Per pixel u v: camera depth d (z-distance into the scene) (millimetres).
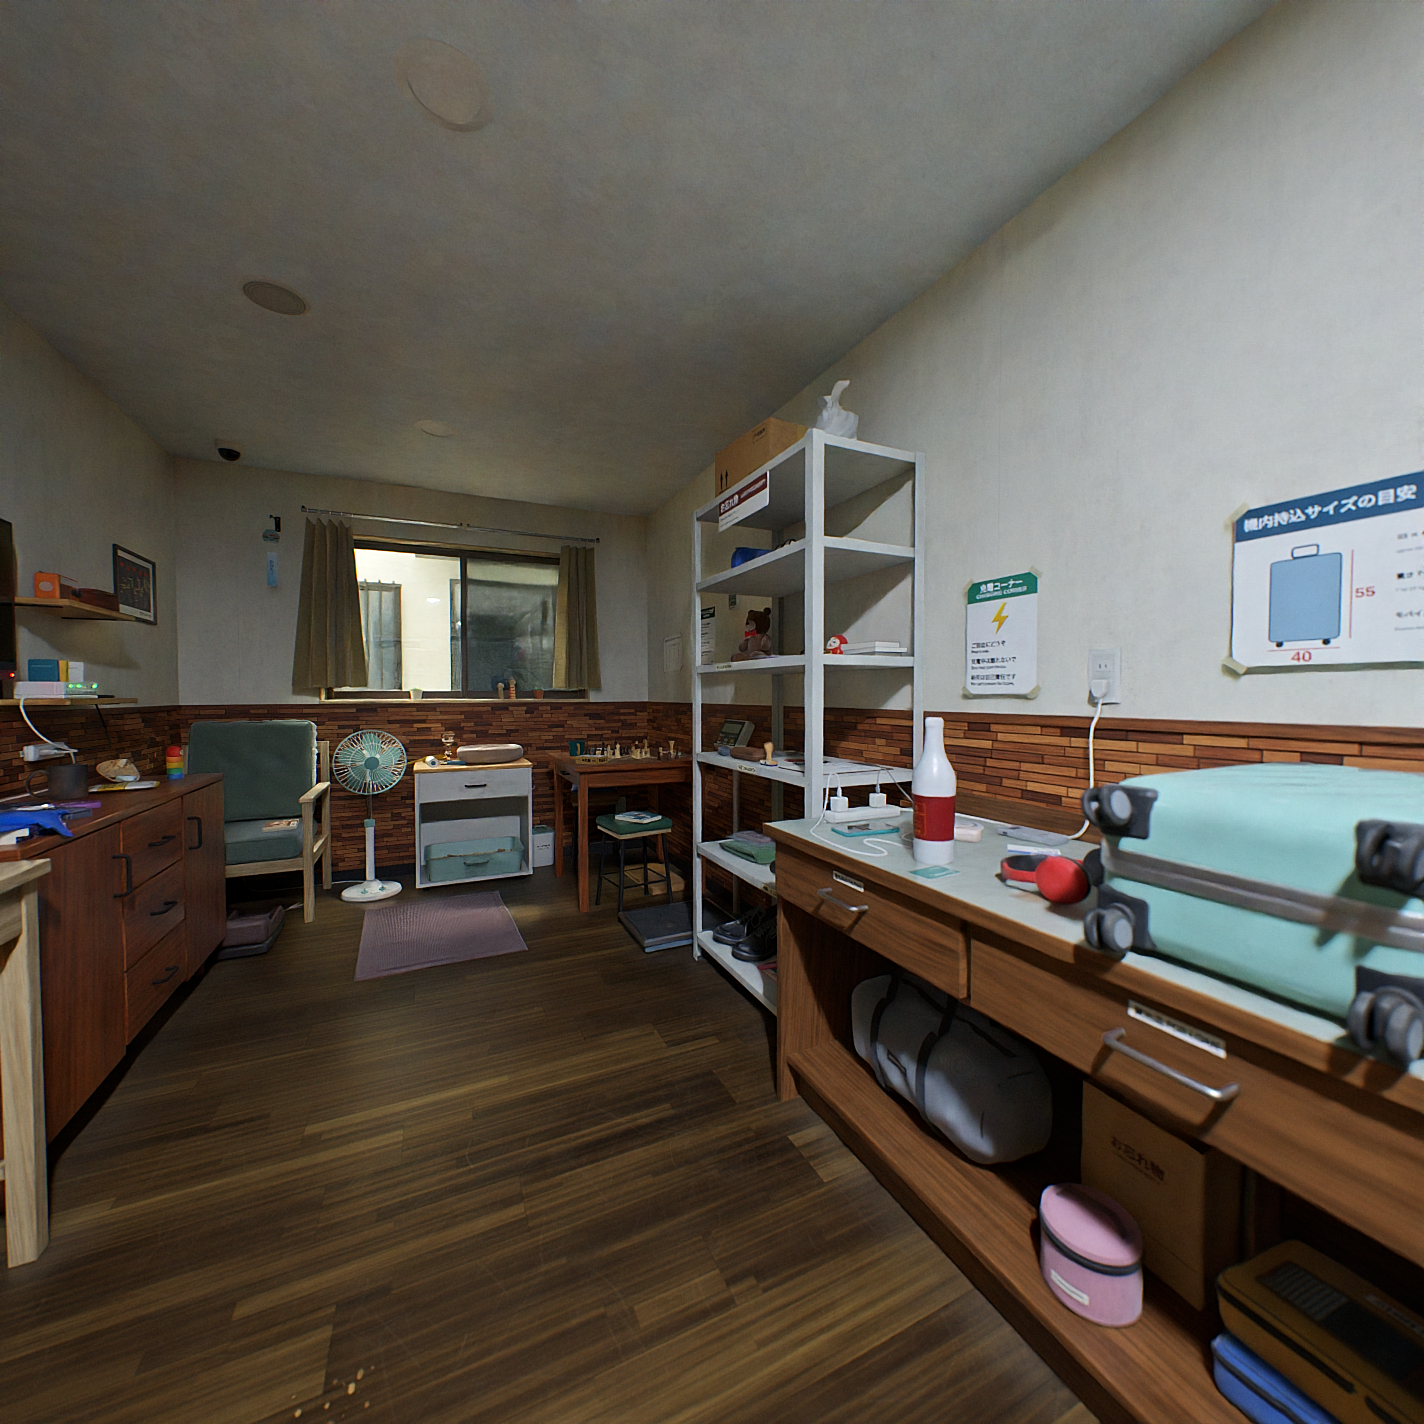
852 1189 1280
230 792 2945
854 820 1558
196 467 3073
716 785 3137
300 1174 1323
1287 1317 757
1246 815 656
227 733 2974
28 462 1936
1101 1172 1049
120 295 1811
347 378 2289
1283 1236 1027
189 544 3068
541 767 3834
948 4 1050
